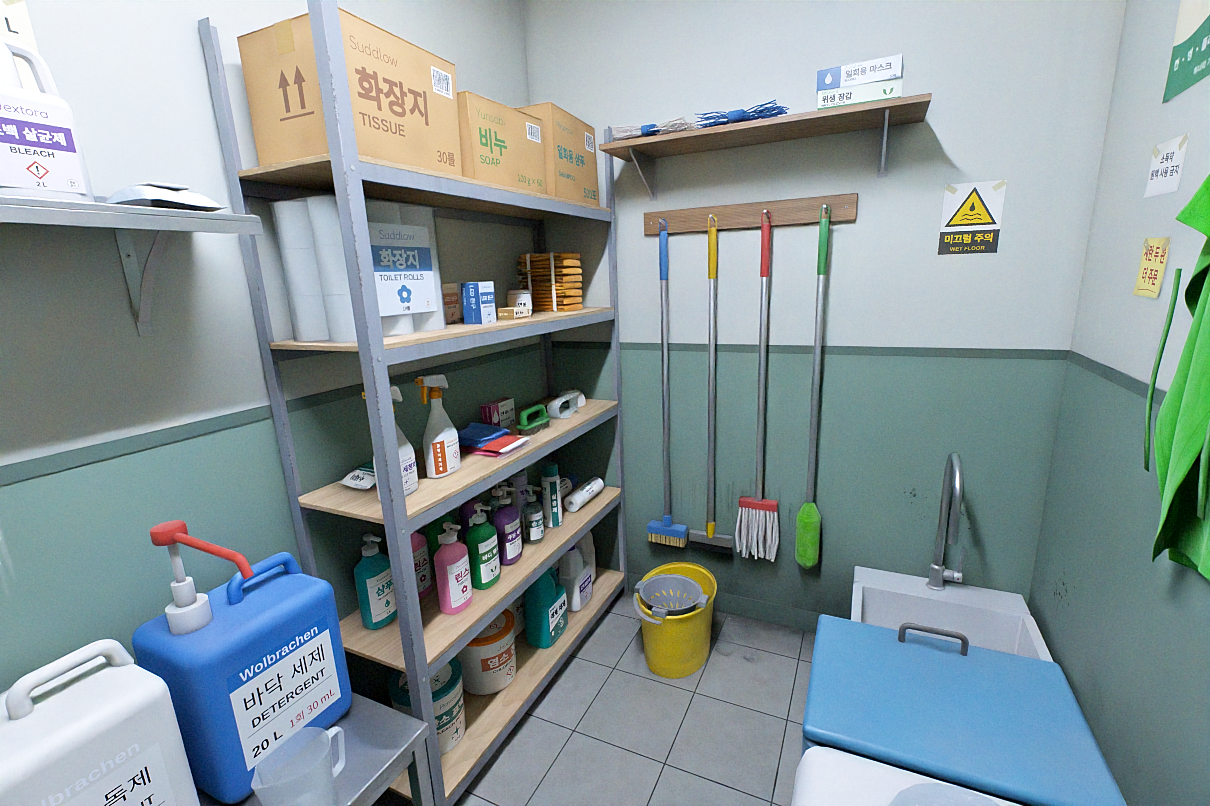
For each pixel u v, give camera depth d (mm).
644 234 2018
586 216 1851
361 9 1415
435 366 1739
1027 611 1680
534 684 1762
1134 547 1128
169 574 1101
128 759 832
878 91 1458
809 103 1712
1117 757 1134
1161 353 960
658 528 2208
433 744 1325
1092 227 1476
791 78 1717
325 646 1135
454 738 1528
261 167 1097
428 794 1216
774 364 1940
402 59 1146
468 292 1496
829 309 1824
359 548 1521
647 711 1763
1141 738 1049
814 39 1667
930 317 1705
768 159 1798
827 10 1636
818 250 1741
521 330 1549
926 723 842
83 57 933
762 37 1725
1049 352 1593
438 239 1720
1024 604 1714
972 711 861
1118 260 1304
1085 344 1465
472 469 1480
